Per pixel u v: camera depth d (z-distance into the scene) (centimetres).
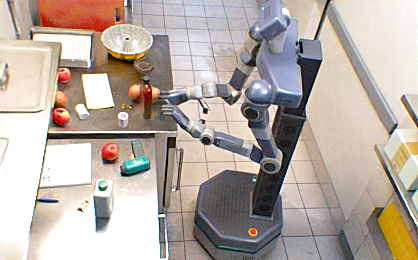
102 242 174.9
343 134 287.3
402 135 204.9
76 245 173.0
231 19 454.9
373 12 254.1
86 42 246.5
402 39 227.6
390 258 228.2
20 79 153.9
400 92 228.6
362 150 264.5
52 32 248.3
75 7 269.8
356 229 270.7
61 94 213.3
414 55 218.3
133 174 198.2
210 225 260.2
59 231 176.1
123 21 279.3
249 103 184.4
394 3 234.9
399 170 204.9
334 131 299.7
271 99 182.7
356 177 271.6
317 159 326.0
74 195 187.7
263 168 207.4
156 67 246.7
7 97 147.6
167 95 211.6
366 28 260.9
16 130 138.8
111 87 231.5
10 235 115.8
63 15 272.5
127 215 184.0
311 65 193.5
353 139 274.7
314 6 310.7
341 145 290.1
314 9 312.4
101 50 250.7
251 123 193.4
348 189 281.6
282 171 238.5
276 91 179.4
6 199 122.5
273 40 191.8
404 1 226.9
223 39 430.1
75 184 190.8
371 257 255.2
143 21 433.8
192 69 394.2
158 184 241.8
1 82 149.9
